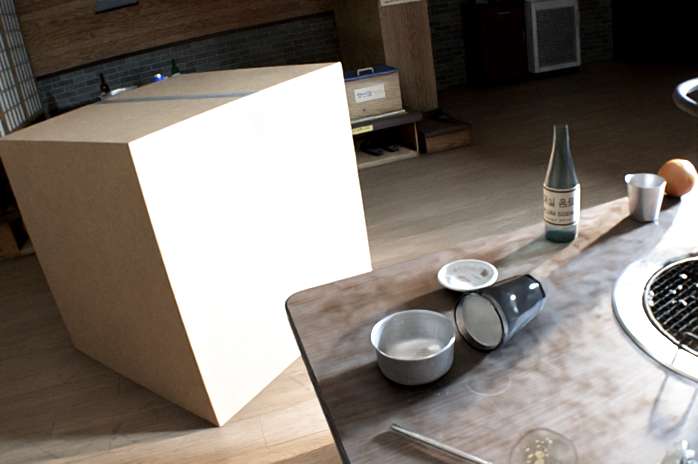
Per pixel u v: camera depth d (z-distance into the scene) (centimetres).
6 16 395.9
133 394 189.5
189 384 167.9
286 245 183.5
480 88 537.3
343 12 470.7
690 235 88.9
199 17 473.7
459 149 375.3
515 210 275.9
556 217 92.5
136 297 163.6
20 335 238.3
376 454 59.4
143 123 151.2
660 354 64.3
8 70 380.1
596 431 56.1
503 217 271.0
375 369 72.8
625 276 81.3
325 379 72.5
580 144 349.7
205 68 491.9
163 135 139.2
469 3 524.6
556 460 53.8
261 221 172.5
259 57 500.9
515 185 304.7
